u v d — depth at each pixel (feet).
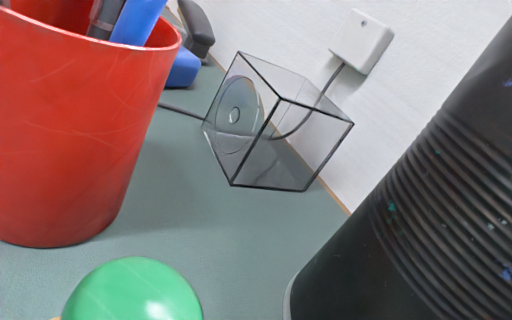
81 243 0.441
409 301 0.341
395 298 0.354
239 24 1.483
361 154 0.979
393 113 0.901
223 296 0.498
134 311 0.177
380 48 0.898
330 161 1.067
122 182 0.440
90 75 0.281
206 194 0.685
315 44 1.130
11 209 0.344
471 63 0.734
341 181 1.031
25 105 0.274
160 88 0.387
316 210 0.862
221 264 0.550
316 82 1.123
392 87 0.904
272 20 1.308
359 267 0.405
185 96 1.029
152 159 0.686
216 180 0.744
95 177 0.373
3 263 0.357
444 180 0.331
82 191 0.372
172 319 0.187
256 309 0.508
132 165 0.448
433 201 0.337
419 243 0.340
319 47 1.116
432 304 0.324
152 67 0.332
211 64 1.450
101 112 0.316
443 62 0.789
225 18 1.577
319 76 1.113
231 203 0.704
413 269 0.342
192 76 1.048
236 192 0.746
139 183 0.607
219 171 0.780
